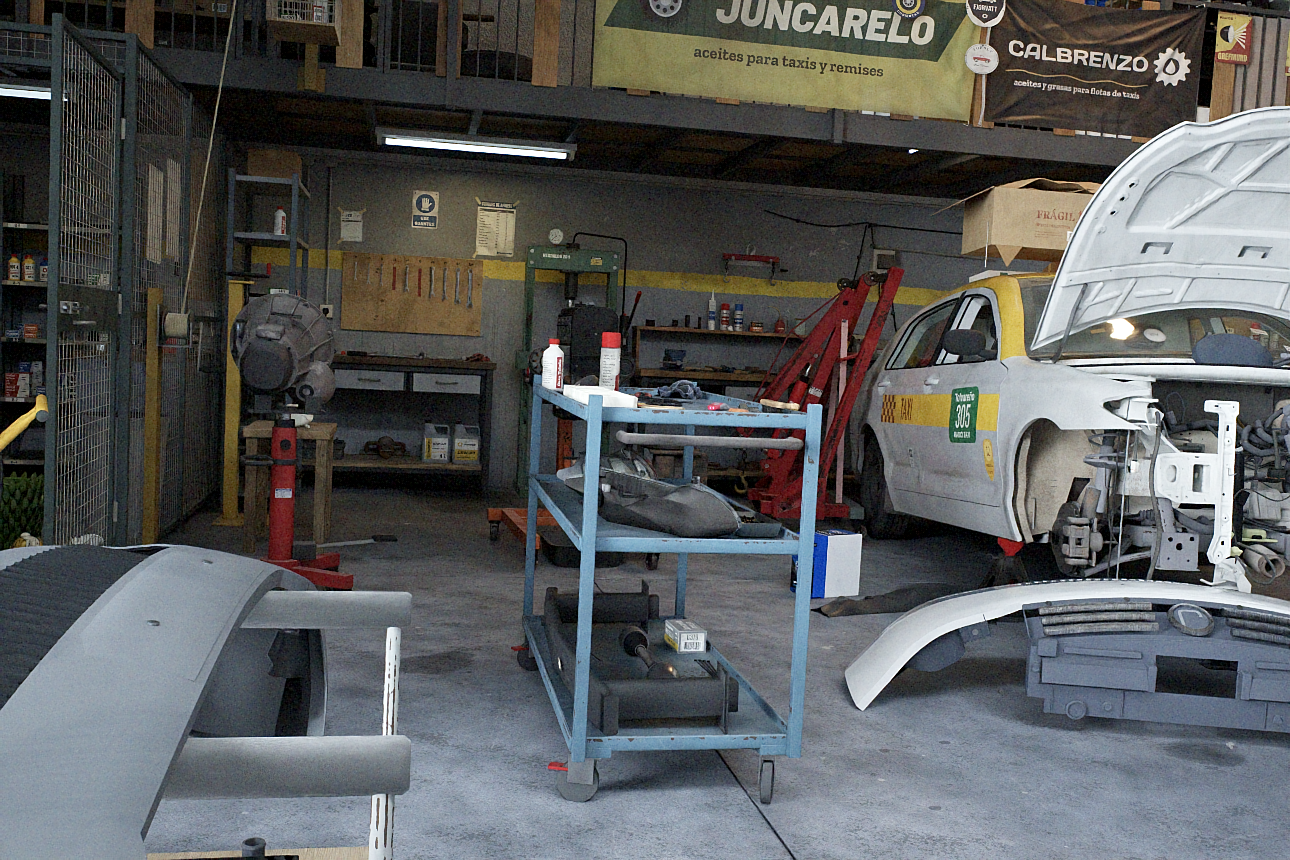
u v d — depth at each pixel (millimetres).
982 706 3738
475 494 8073
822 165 8142
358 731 3204
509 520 5979
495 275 8446
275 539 4510
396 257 8287
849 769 3108
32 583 1265
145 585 1257
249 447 5576
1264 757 3383
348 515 6884
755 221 8785
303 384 4448
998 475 4923
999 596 3716
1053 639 3464
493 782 2889
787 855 2559
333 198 8189
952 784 3038
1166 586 3659
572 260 8172
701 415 2727
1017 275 5634
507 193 8417
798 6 6561
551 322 8550
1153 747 3420
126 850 823
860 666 3785
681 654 3602
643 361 8704
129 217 4768
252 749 1018
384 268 8277
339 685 3607
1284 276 4684
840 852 2588
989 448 4983
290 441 4498
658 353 8721
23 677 1035
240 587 1372
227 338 6384
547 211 8481
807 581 2781
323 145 8101
